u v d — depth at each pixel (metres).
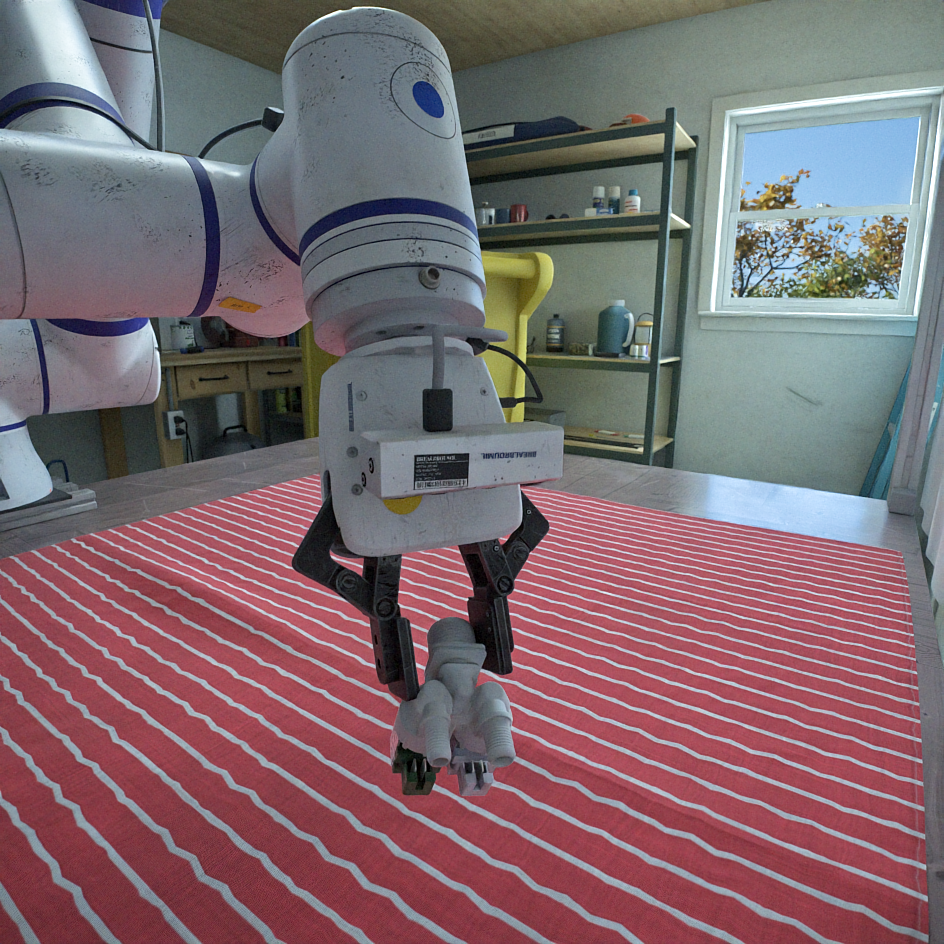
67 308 0.315
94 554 0.752
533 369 3.370
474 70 3.174
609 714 0.455
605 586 0.678
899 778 0.380
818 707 0.458
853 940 0.273
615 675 0.506
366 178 0.279
